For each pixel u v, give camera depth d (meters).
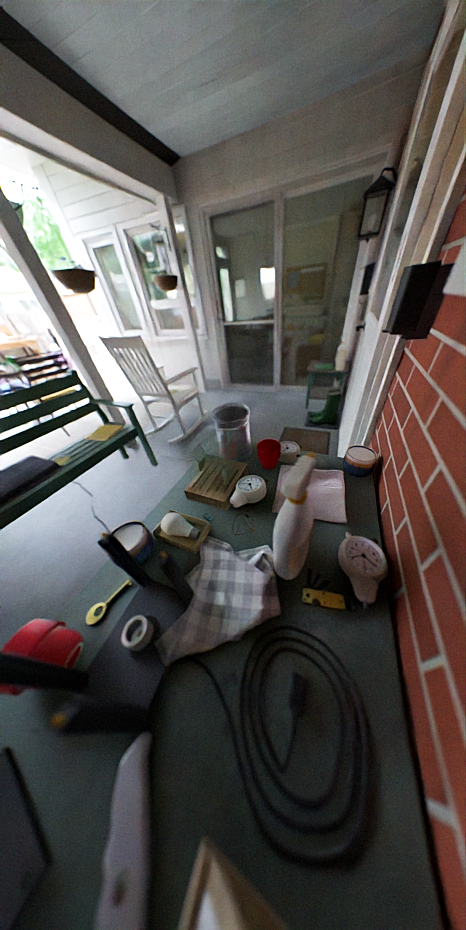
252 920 0.215
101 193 2.589
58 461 1.386
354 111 1.678
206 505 0.611
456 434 0.297
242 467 0.675
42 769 0.291
